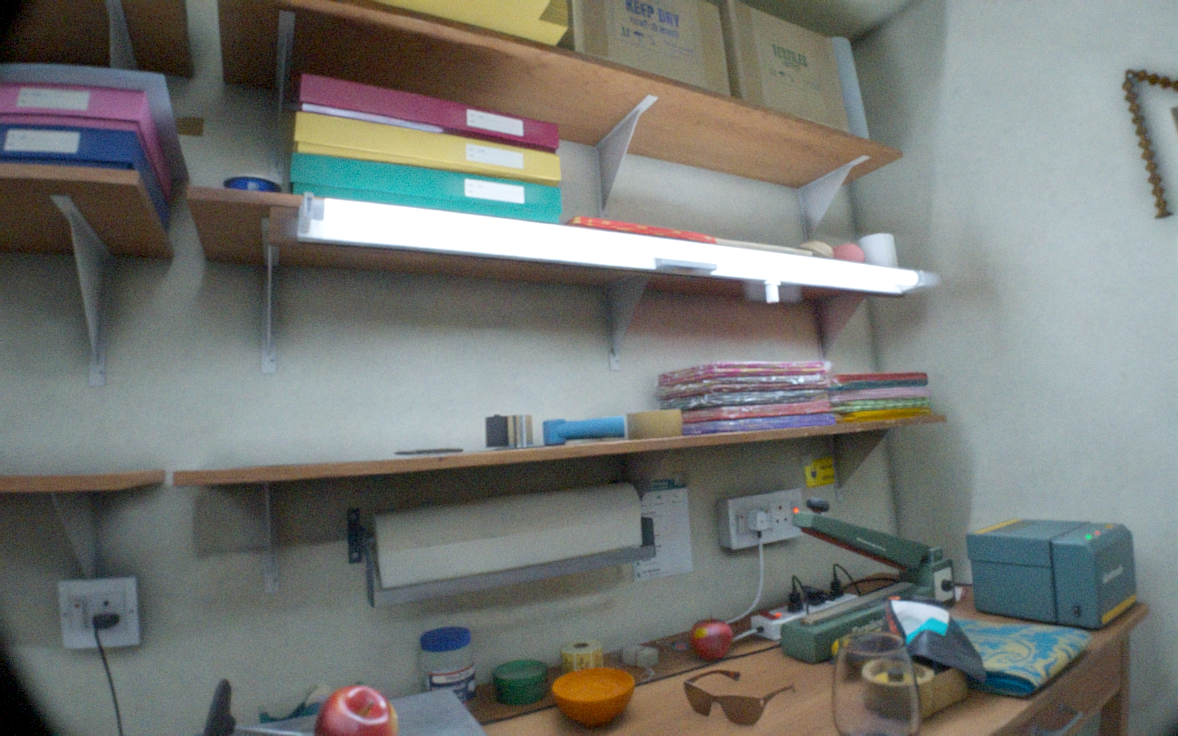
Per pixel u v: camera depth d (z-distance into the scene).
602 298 1.279
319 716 0.491
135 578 0.759
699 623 1.040
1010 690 0.744
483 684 0.984
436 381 1.073
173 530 0.831
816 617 1.019
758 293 1.455
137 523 0.808
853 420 1.249
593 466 1.199
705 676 0.960
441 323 1.096
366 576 0.958
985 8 1.401
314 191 0.766
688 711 0.835
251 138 0.981
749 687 0.900
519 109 1.163
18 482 0.530
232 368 0.912
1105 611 0.914
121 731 0.662
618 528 1.060
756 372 1.133
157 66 0.894
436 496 1.038
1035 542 1.012
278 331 0.956
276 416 0.933
